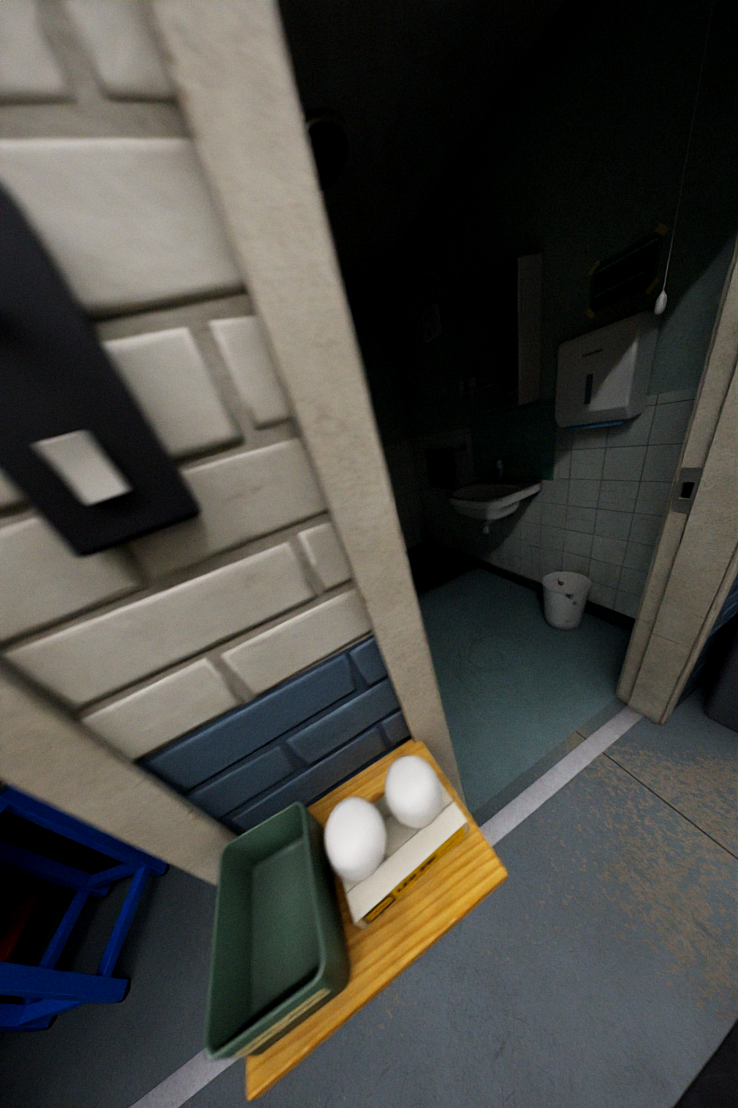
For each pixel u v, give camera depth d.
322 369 0.185
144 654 0.217
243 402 0.188
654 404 1.043
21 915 0.989
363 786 0.371
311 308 0.171
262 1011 0.236
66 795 0.219
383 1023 0.713
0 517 0.160
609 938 0.726
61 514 0.155
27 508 0.164
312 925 0.273
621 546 1.359
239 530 0.214
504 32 0.861
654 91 0.766
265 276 0.157
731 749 0.973
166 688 0.234
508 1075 0.613
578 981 0.687
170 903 1.053
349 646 0.304
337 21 0.722
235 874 0.294
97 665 0.207
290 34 0.718
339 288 0.182
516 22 0.845
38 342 0.130
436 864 0.287
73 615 0.191
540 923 0.778
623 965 0.687
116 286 0.145
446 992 0.727
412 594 0.291
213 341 0.171
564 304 1.152
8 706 0.181
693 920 0.712
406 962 0.240
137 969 0.923
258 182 0.143
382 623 0.289
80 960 0.981
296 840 0.336
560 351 1.132
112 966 0.868
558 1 0.826
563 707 1.260
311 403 0.190
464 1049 0.653
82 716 0.218
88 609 0.194
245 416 0.191
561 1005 0.666
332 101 0.896
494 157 1.144
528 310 1.202
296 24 0.704
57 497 0.152
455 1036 0.670
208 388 0.175
